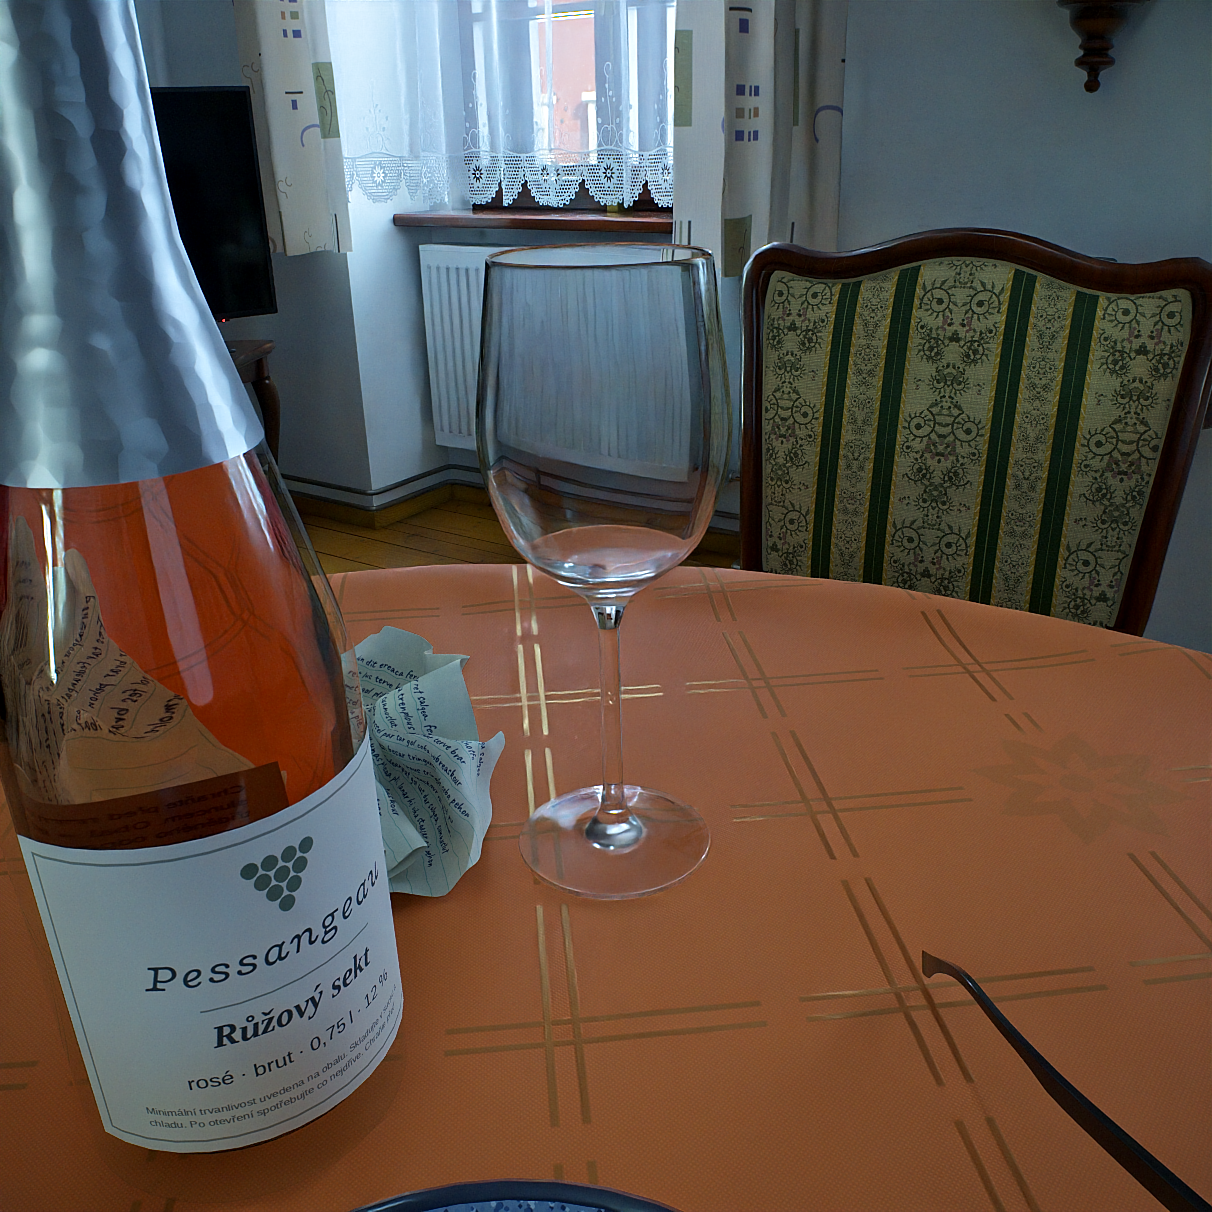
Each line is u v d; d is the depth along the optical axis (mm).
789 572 1198
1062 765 450
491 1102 300
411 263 3027
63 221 202
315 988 257
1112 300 1001
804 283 1129
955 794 433
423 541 3009
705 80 2001
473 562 2854
